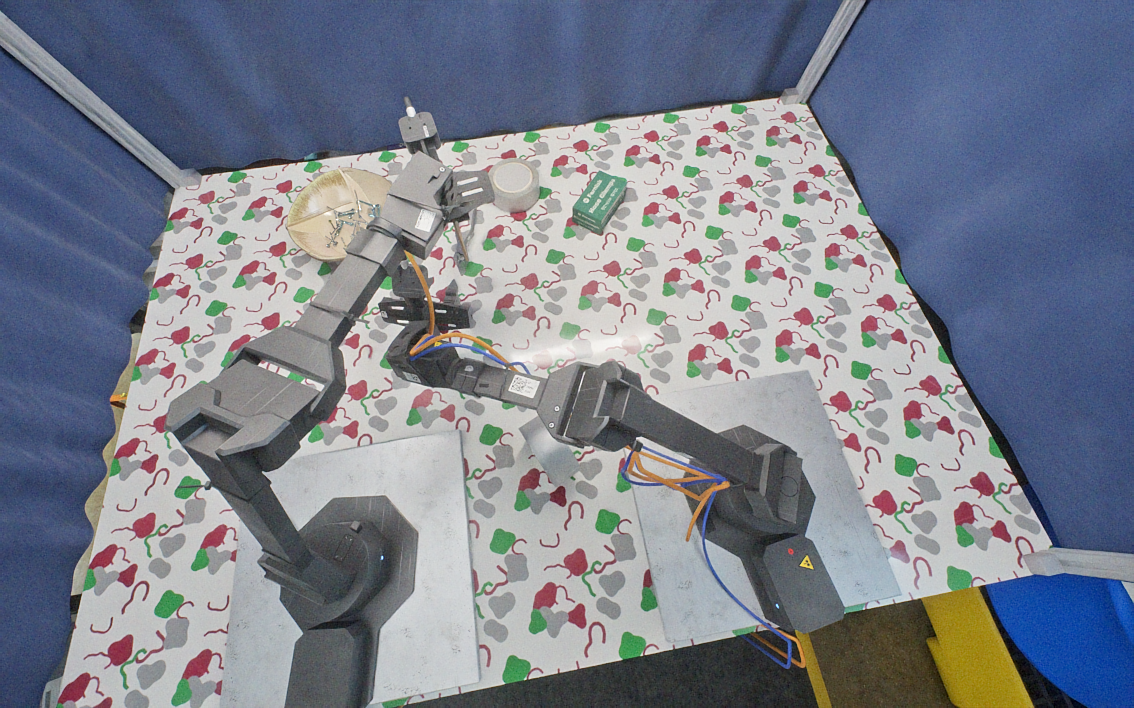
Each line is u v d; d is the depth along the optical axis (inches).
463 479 27.60
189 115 33.73
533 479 28.11
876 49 33.13
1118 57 20.66
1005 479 27.79
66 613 25.26
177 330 32.59
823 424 28.69
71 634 41.12
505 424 29.54
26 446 24.94
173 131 35.28
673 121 40.53
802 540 24.07
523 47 33.06
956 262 29.63
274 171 38.65
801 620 22.60
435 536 26.29
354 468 27.91
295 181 38.17
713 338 31.86
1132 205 21.08
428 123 22.20
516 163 36.12
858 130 36.46
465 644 24.12
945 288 31.04
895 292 33.19
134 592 25.84
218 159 38.03
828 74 38.44
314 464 28.04
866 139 35.96
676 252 34.83
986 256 27.79
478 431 29.37
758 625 24.84
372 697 23.16
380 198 35.81
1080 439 24.74
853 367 30.86
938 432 29.01
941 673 51.37
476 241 35.46
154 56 29.85
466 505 27.14
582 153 39.09
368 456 28.20
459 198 23.82
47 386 26.79
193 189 37.94
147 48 29.33
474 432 29.35
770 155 38.75
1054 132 23.57
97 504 60.50
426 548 26.04
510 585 25.76
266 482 15.04
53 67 28.09
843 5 33.76
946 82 28.65
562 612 25.20
